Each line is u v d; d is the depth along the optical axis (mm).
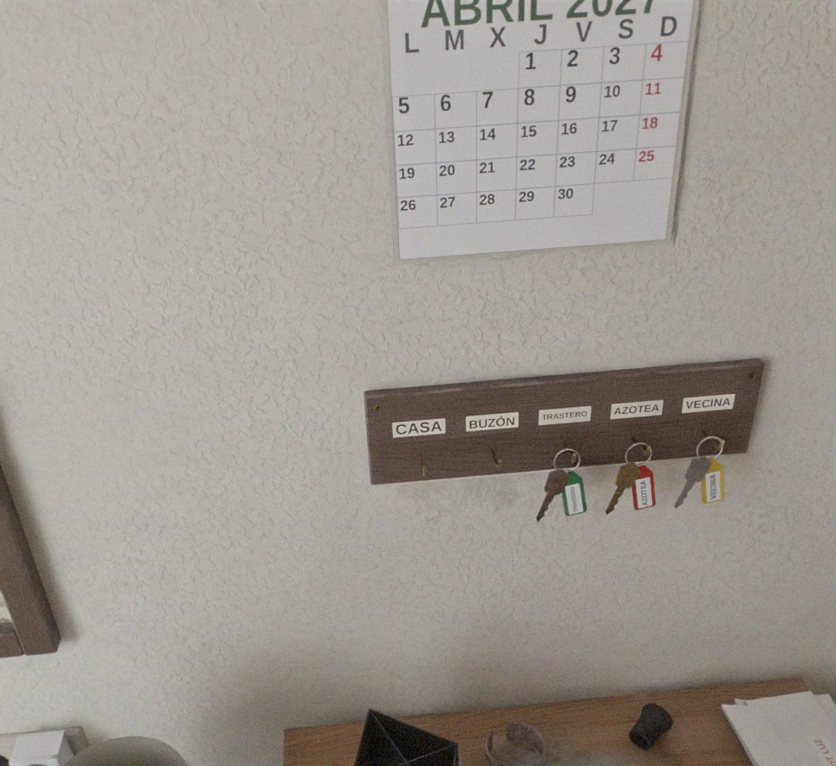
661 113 727
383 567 973
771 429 918
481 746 1042
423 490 921
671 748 1028
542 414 867
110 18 662
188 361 819
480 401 853
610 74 708
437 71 696
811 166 770
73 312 784
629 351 853
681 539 988
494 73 700
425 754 969
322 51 687
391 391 845
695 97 730
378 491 917
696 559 1006
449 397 848
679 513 968
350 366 836
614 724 1060
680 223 788
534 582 1004
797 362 876
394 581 985
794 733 1020
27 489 879
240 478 894
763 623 1072
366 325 815
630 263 804
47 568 934
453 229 765
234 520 921
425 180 740
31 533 908
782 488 961
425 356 837
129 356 811
